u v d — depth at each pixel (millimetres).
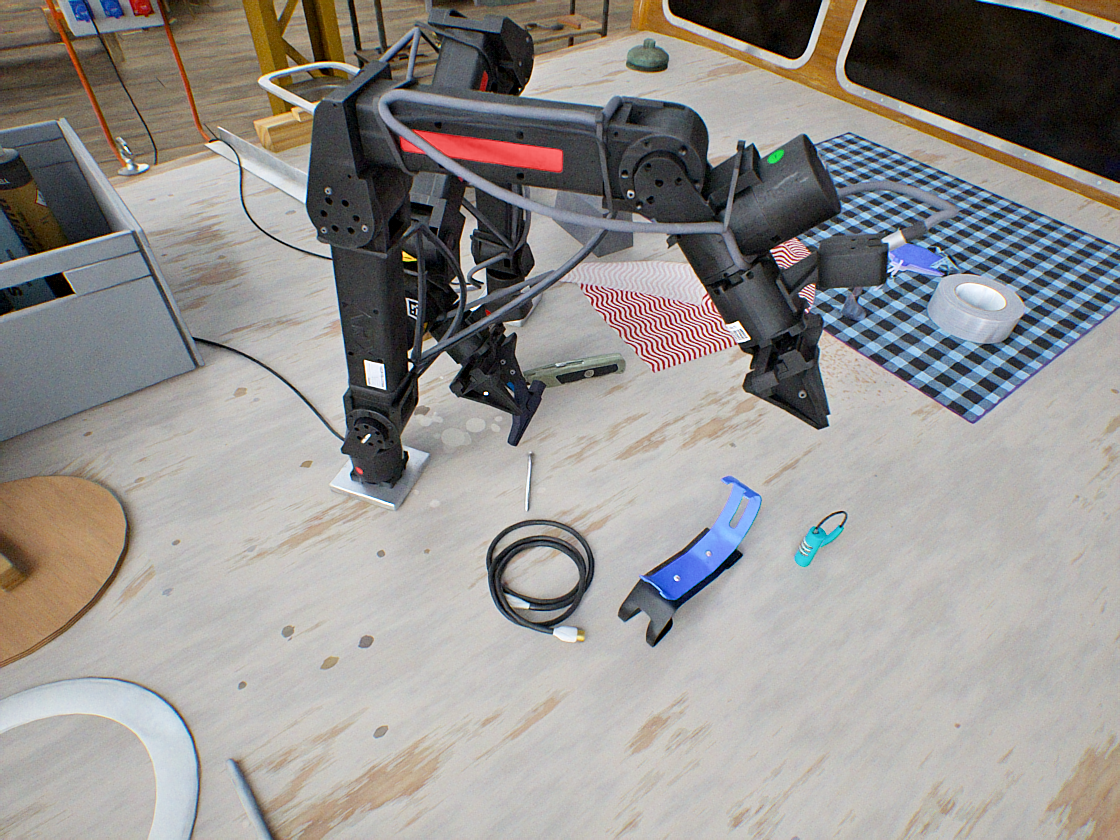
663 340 1041
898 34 3321
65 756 589
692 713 641
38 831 549
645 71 1905
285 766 592
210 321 1023
